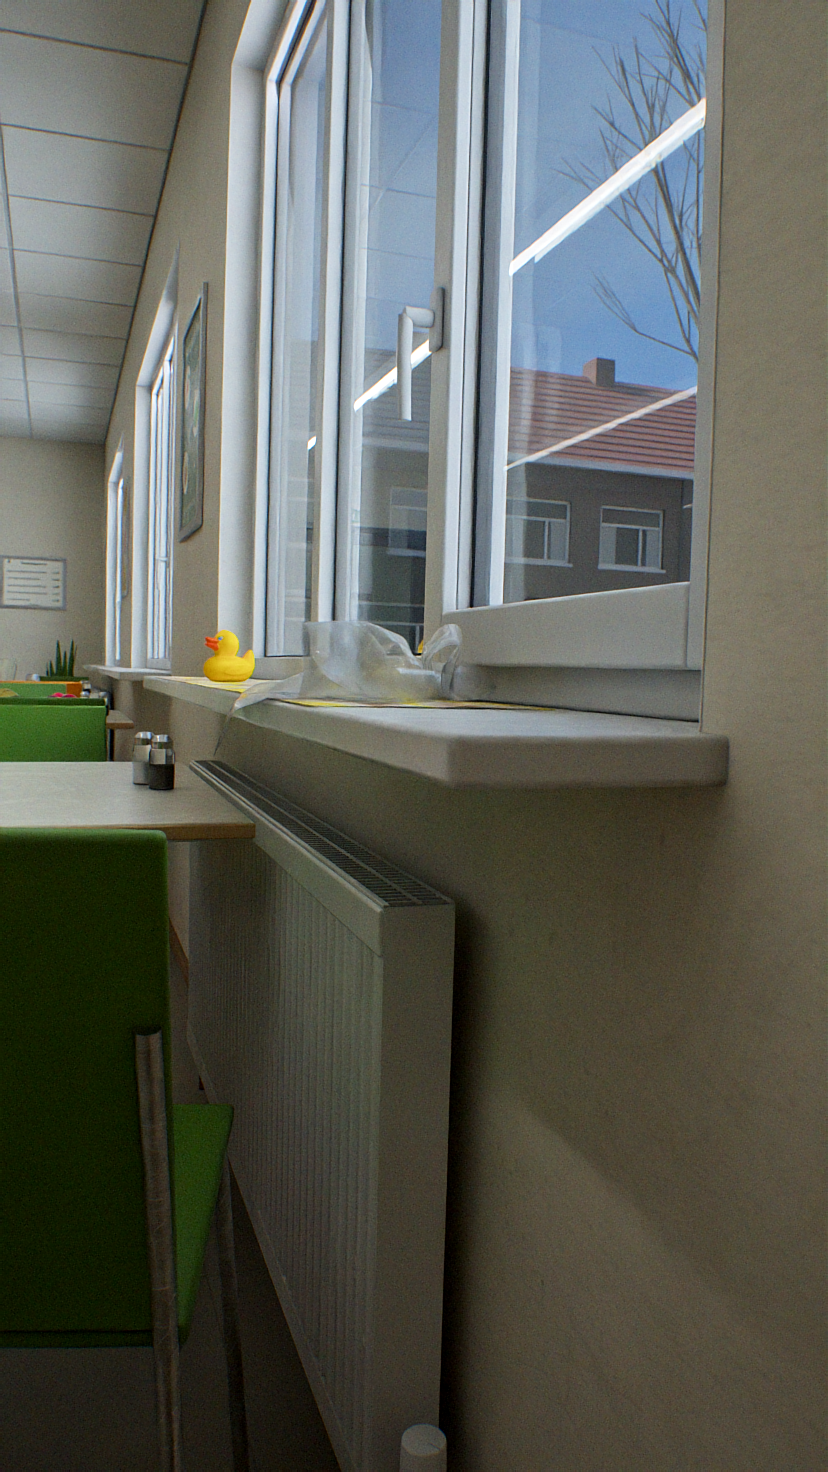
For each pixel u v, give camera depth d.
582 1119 0.763
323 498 1.854
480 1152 0.946
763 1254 0.564
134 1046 0.664
